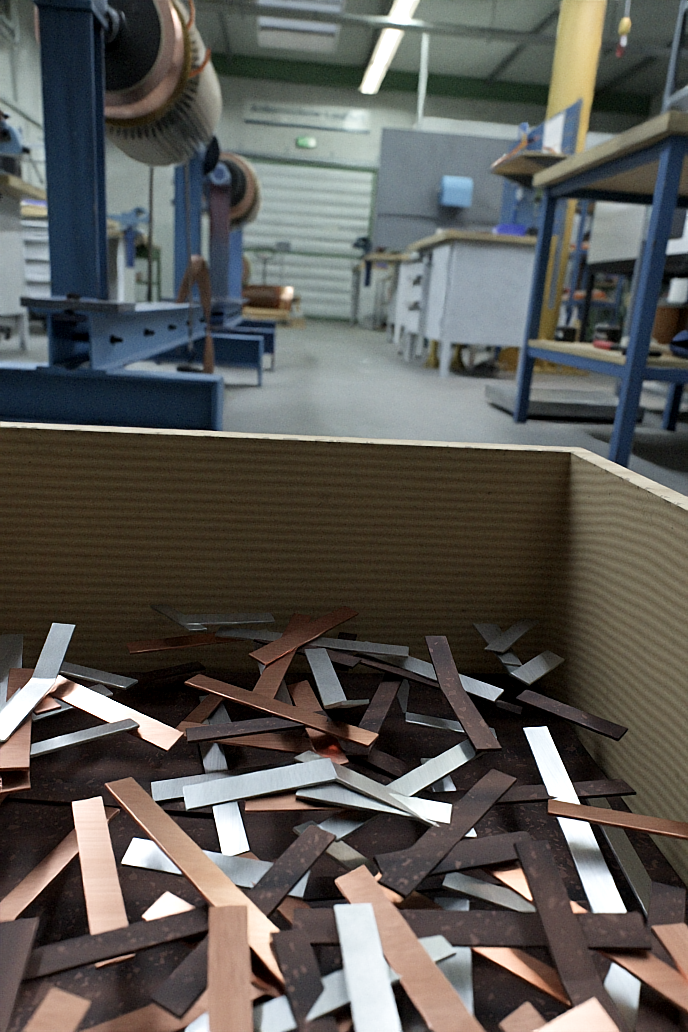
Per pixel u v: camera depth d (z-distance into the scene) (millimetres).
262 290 9584
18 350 4147
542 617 561
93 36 1490
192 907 273
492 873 291
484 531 535
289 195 13083
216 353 3215
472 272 4161
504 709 433
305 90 12679
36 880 311
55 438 482
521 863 269
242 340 3204
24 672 409
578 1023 223
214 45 11902
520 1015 241
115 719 382
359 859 323
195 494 503
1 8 8483
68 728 455
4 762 330
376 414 2689
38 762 421
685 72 11649
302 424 2370
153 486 498
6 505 491
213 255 3784
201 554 516
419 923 262
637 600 430
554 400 2797
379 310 11053
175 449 493
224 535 514
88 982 291
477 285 4183
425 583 542
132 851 326
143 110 1802
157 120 1954
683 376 1878
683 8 2989
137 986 290
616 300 5639
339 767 345
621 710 444
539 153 3984
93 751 434
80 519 499
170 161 2317
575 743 476
